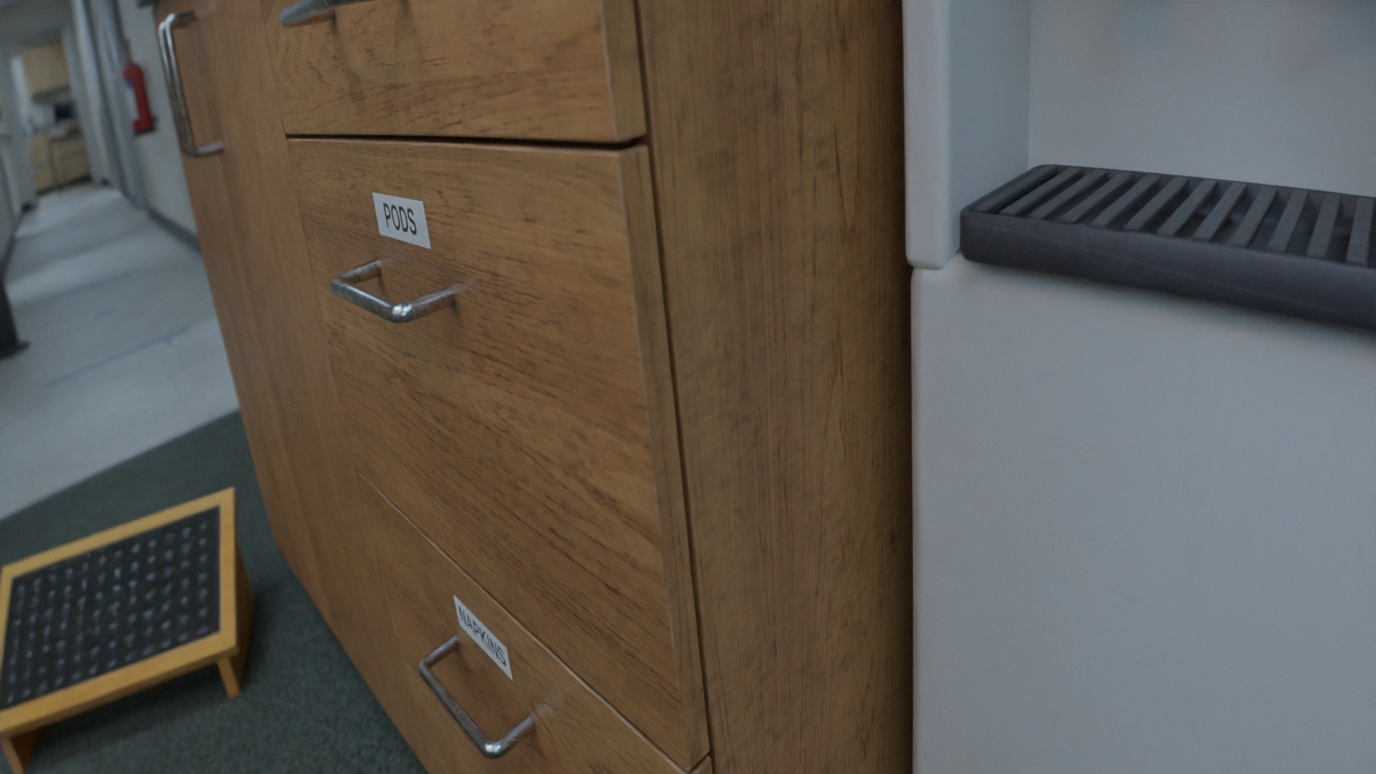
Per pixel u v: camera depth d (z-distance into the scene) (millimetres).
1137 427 366
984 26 419
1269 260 297
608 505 392
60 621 1118
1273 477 324
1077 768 439
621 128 312
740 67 357
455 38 386
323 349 731
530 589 495
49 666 1068
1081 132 459
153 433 2149
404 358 561
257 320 953
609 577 411
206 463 1932
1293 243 363
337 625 1070
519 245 390
